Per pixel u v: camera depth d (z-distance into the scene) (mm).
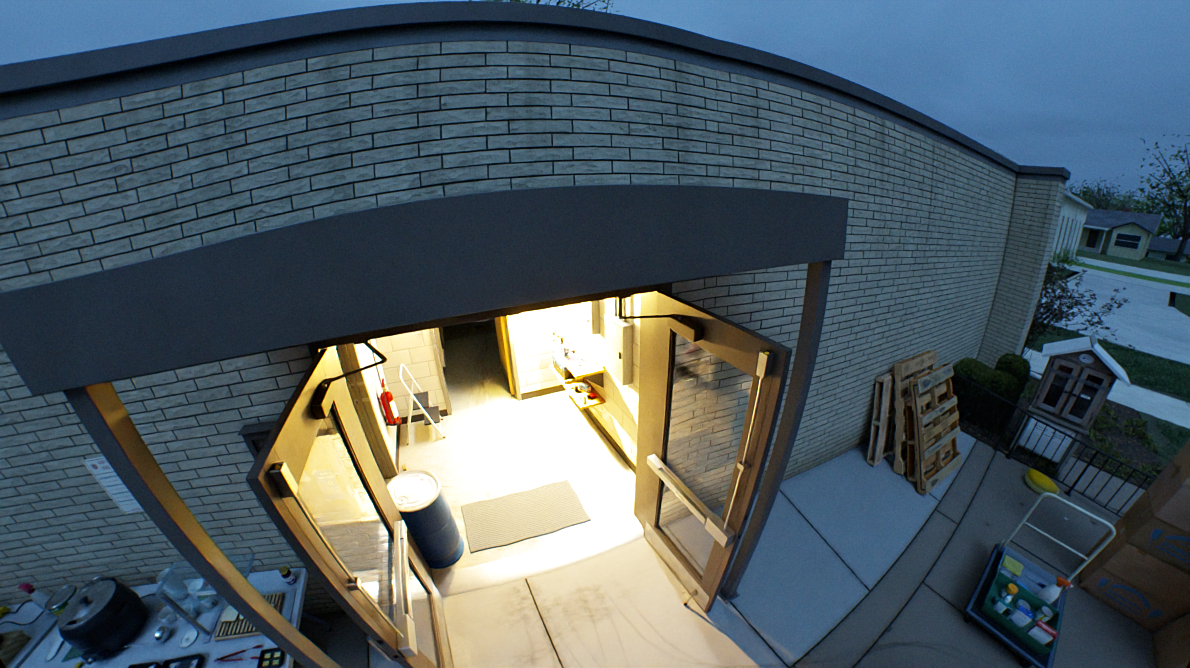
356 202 1339
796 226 1108
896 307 2902
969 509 2221
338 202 1302
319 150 1192
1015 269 3350
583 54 1520
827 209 1161
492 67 1386
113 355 410
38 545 781
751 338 1470
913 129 2309
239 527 1396
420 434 4170
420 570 1911
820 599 1936
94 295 369
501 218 739
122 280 395
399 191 1408
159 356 467
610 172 1776
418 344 4176
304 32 954
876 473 3038
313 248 590
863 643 1514
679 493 2060
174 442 1136
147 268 419
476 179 1543
